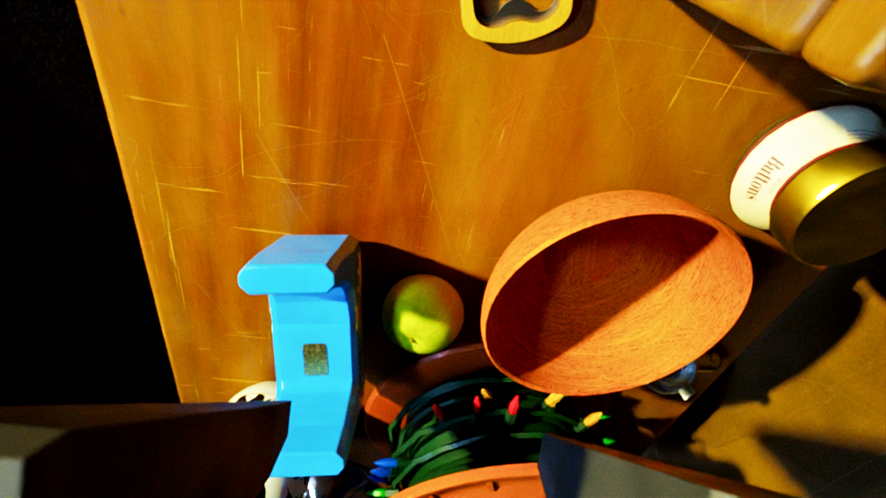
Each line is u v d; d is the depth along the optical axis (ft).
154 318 4.432
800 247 0.668
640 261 0.828
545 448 0.415
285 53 0.604
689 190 0.781
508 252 0.674
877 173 0.593
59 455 0.171
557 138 0.705
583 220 0.598
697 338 0.791
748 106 0.690
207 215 0.757
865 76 0.286
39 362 4.713
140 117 0.647
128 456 0.208
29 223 3.660
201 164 0.698
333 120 0.666
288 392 0.719
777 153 0.677
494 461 0.886
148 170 0.699
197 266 0.825
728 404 1.359
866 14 0.282
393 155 0.708
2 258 3.852
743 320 1.013
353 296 0.703
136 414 0.229
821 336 1.119
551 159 0.728
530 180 0.751
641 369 0.841
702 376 1.144
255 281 0.546
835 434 1.077
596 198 0.633
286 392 0.719
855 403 1.040
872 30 0.278
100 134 3.228
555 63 0.632
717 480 0.263
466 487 0.823
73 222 3.687
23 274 3.973
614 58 0.632
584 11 0.592
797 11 0.326
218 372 1.023
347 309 0.703
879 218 0.642
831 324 1.102
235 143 0.680
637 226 0.776
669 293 0.825
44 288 4.086
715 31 0.618
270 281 0.547
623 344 0.870
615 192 0.644
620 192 0.639
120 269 3.999
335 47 0.602
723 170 0.760
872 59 0.280
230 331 0.940
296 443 0.623
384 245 0.820
